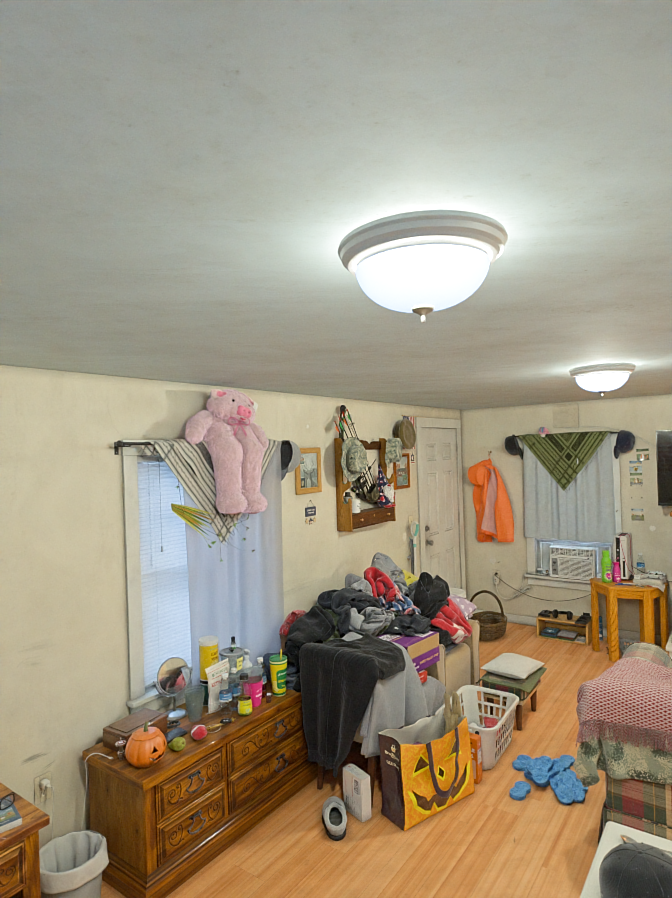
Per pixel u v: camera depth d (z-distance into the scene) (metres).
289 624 3.463
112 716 2.747
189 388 3.184
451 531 5.938
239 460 3.057
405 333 1.989
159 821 2.376
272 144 0.749
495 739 3.221
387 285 1.057
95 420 2.718
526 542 5.814
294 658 3.232
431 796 2.815
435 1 0.518
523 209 0.982
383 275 1.044
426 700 3.282
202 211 0.947
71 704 2.584
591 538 5.373
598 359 2.782
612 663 4.725
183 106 0.661
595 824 2.739
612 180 0.884
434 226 0.968
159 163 0.788
